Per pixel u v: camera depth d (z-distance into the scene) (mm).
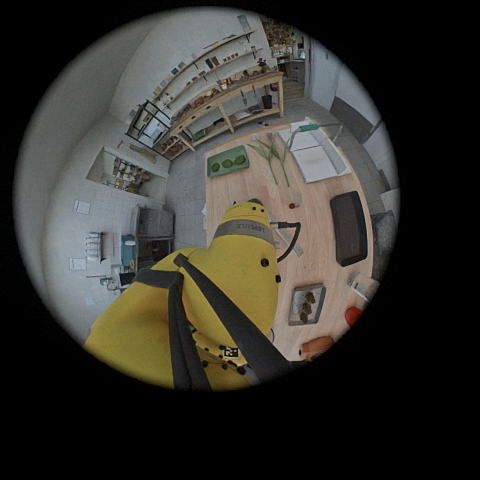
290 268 187
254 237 64
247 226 74
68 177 479
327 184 164
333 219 132
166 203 2359
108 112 910
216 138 1893
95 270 607
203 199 1640
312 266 138
